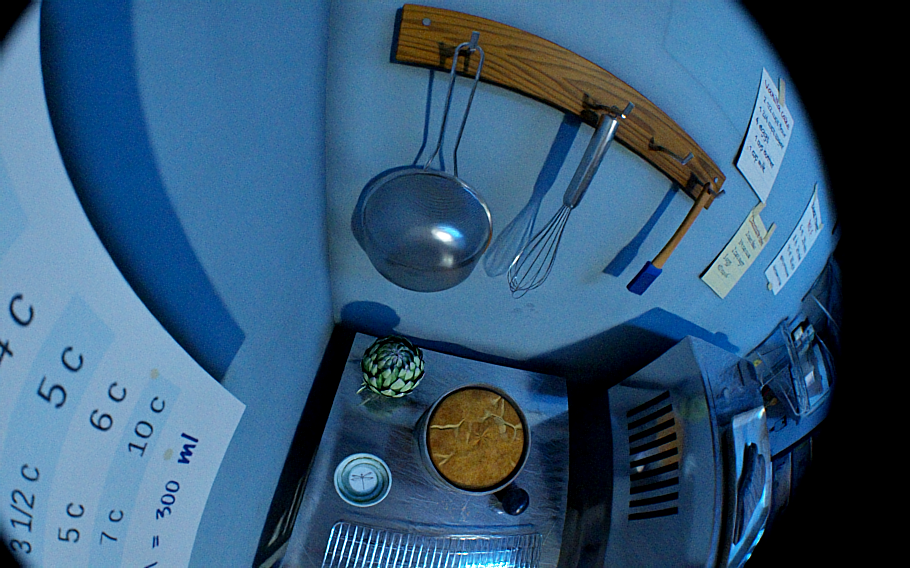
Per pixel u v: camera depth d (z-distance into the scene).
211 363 0.188
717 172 0.131
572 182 0.223
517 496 0.336
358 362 0.528
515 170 0.276
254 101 0.150
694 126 0.125
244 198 0.186
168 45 0.061
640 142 0.174
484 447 0.392
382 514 0.347
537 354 0.556
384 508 0.355
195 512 0.103
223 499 0.209
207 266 0.164
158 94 0.074
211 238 0.161
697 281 0.270
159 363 0.087
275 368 0.332
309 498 0.351
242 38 0.104
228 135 0.141
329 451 0.410
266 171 0.204
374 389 0.412
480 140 0.261
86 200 0.059
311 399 0.570
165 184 0.106
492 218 0.335
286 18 0.127
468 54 0.175
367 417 0.459
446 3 0.150
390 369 0.389
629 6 0.072
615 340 0.453
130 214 0.088
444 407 0.443
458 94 0.227
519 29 0.144
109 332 0.060
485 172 0.289
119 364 0.064
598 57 0.140
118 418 0.061
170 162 0.103
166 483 0.084
